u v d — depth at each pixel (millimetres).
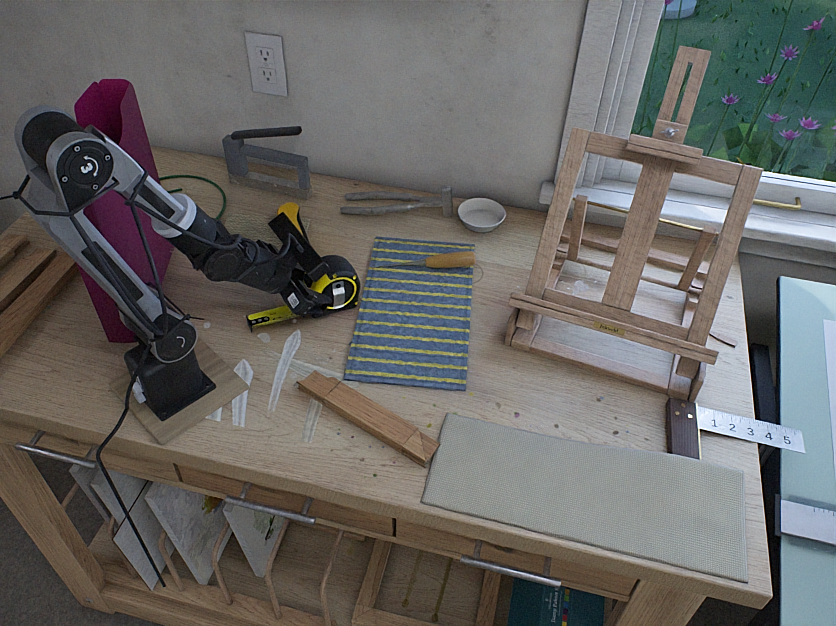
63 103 1488
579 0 1087
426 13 1162
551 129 1246
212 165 1454
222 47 1301
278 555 1680
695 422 996
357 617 1562
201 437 980
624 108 1221
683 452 958
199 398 1015
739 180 990
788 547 969
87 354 1083
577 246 1184
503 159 1312
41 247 1259
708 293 1012
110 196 972
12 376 1050
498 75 1203
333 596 1613
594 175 1287
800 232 1221
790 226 1232
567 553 886
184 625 1606
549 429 1001
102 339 1106
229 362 1078
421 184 1397
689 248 1294
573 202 1284
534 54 1162
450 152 1330
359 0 1175
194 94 1388
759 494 934
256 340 1111
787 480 1015
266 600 1603
